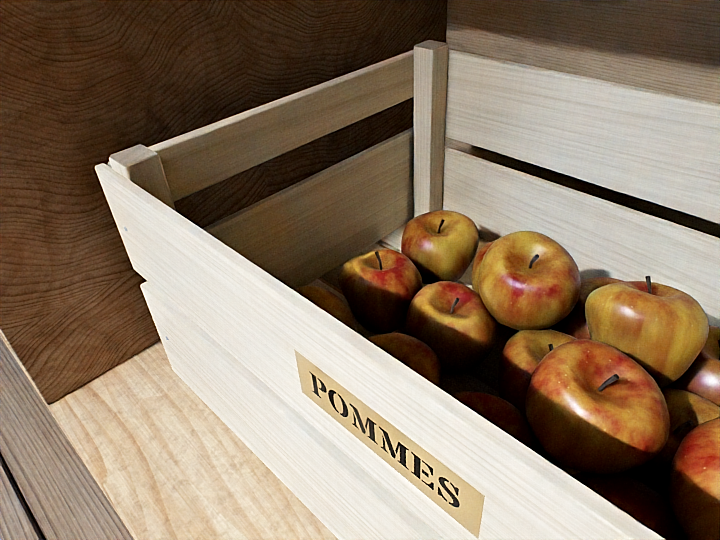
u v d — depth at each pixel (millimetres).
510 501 177
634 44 472
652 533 145
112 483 381
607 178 448
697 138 385
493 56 576
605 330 341
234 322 292
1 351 669
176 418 423
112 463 393
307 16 465
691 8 431
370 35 524
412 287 445
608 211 461
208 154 393
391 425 213
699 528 249
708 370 349
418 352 370
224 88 436
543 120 465
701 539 251
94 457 398
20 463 539
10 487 518
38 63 339
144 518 359
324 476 302
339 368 224
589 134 441
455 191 577
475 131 522
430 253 484
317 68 495
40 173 365
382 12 523
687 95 461
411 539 253
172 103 411
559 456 295
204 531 349
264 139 422
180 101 414
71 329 426
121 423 422
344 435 254
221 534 347
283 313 239
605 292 343
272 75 464
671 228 429
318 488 320
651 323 322
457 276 498
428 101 515
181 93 412
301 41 471
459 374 433
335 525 330
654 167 416
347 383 225
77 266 409
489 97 493
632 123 413
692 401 325
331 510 322
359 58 526
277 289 237
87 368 450
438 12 579
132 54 376
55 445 554
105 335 450
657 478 306
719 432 257
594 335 354
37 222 376
